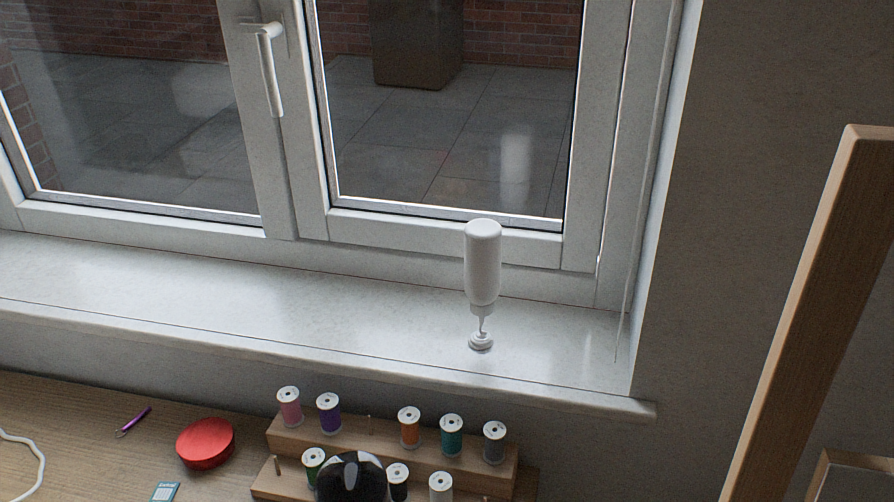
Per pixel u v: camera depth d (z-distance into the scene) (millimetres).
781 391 466
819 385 455
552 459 1003
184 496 950
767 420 483
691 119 672
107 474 983
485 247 865
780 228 715
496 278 904
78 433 1048
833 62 613
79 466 995
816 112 641
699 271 767
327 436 965
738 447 527
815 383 455
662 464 955
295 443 967
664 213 736
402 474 894
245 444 1029
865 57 605
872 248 392
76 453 1015
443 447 930
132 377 1129
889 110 625
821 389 457
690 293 786
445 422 913
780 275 746
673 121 742
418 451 941
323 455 921
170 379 1108
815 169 671
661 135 872
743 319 789
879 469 440
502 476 905
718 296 779
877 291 730
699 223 733
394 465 907
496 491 923
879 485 441
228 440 997
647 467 966
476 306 934
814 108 639
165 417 1075
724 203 714
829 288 413
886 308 739
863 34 595
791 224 710
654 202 857
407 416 931
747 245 735
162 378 1111
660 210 768
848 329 426
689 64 656
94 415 1080
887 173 366
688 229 740
